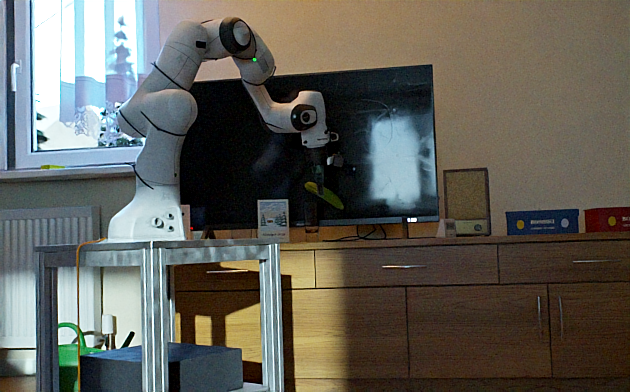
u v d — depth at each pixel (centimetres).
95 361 176.0
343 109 254.5
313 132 233.2
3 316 291.5
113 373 171.5
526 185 270.2
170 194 179.9
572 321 221.2
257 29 290.9
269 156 258.0
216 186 260.6
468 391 228.9
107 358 173.3
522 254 224.7
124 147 309.4
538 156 270.1
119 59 271.5
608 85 267.5
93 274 286.5
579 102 268.8
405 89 251.4
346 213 252.3
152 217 174.6
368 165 252.0
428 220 247.6
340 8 285.8
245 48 199.5
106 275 295.5
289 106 226.8
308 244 234.4
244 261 239.1
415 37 280.2
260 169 258.2
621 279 219.5
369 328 231.1
